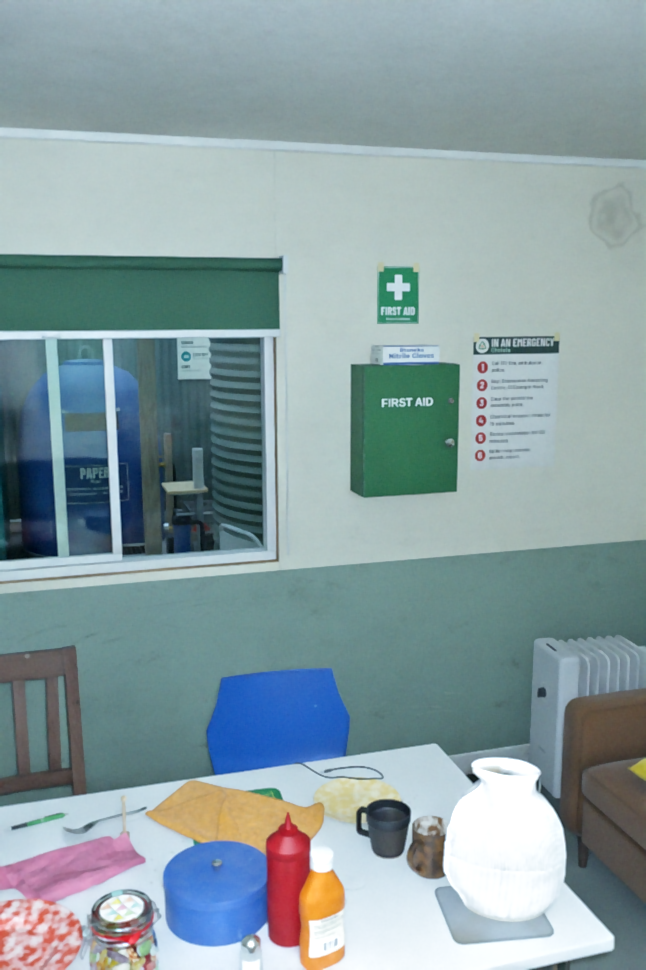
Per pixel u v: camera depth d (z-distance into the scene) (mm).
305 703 2720
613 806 2743
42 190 2882
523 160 3303
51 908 1696
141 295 3007
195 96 2427
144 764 3321
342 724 2728
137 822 2026
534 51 2024
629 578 3784
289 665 3415
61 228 2918
